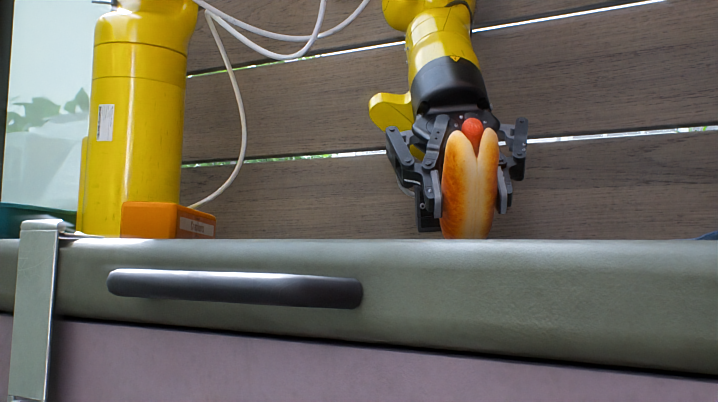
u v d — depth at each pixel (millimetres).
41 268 663
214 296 497
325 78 1303
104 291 624
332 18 1304
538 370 435
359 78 1264
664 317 388
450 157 828
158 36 949
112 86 940
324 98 1301
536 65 1097
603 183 1033
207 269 563
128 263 611
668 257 391
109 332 636
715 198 956
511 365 444
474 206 849
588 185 1044
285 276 472
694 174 972
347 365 506
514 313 431
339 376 509
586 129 1051
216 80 1444
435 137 903
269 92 1370
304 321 514
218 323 561
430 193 861
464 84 932
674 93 992
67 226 1002
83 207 956
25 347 667
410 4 1079
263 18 1390
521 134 910
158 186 943
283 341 536
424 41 1000
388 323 477
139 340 616
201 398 575
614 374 412
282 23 1365
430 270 462
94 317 646
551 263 423
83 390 649
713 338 376
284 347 535
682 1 995
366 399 496
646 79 1012
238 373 557
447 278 456
